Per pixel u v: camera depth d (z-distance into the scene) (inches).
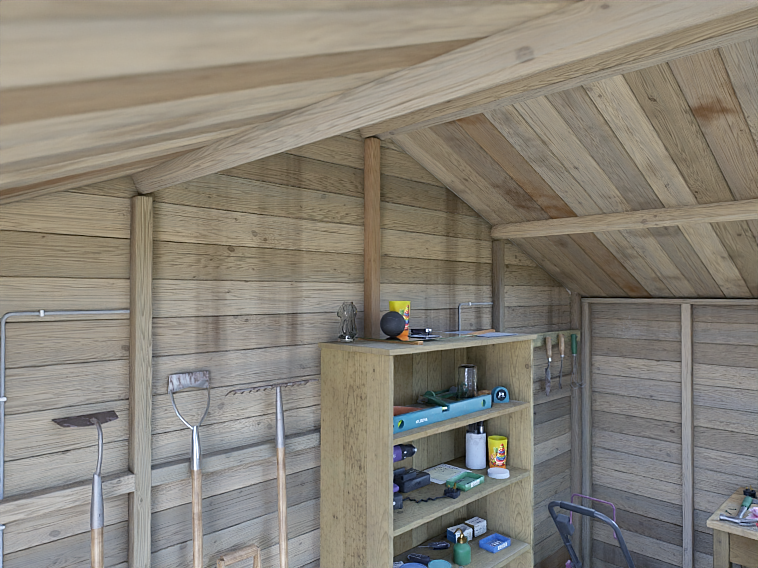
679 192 81.50
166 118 25.11
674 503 119.10
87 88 15.23
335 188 80.30
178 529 63.17
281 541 68.49
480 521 93.23
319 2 12.99
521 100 67.64
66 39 10.79
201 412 65.28
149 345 59.24
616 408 127.96
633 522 125.02
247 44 15.26
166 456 62.26
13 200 49.45
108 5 9.58
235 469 68.39
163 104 21.20
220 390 67.04
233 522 68.14
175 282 63.17
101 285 57.53
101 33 11.00
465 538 83.24
